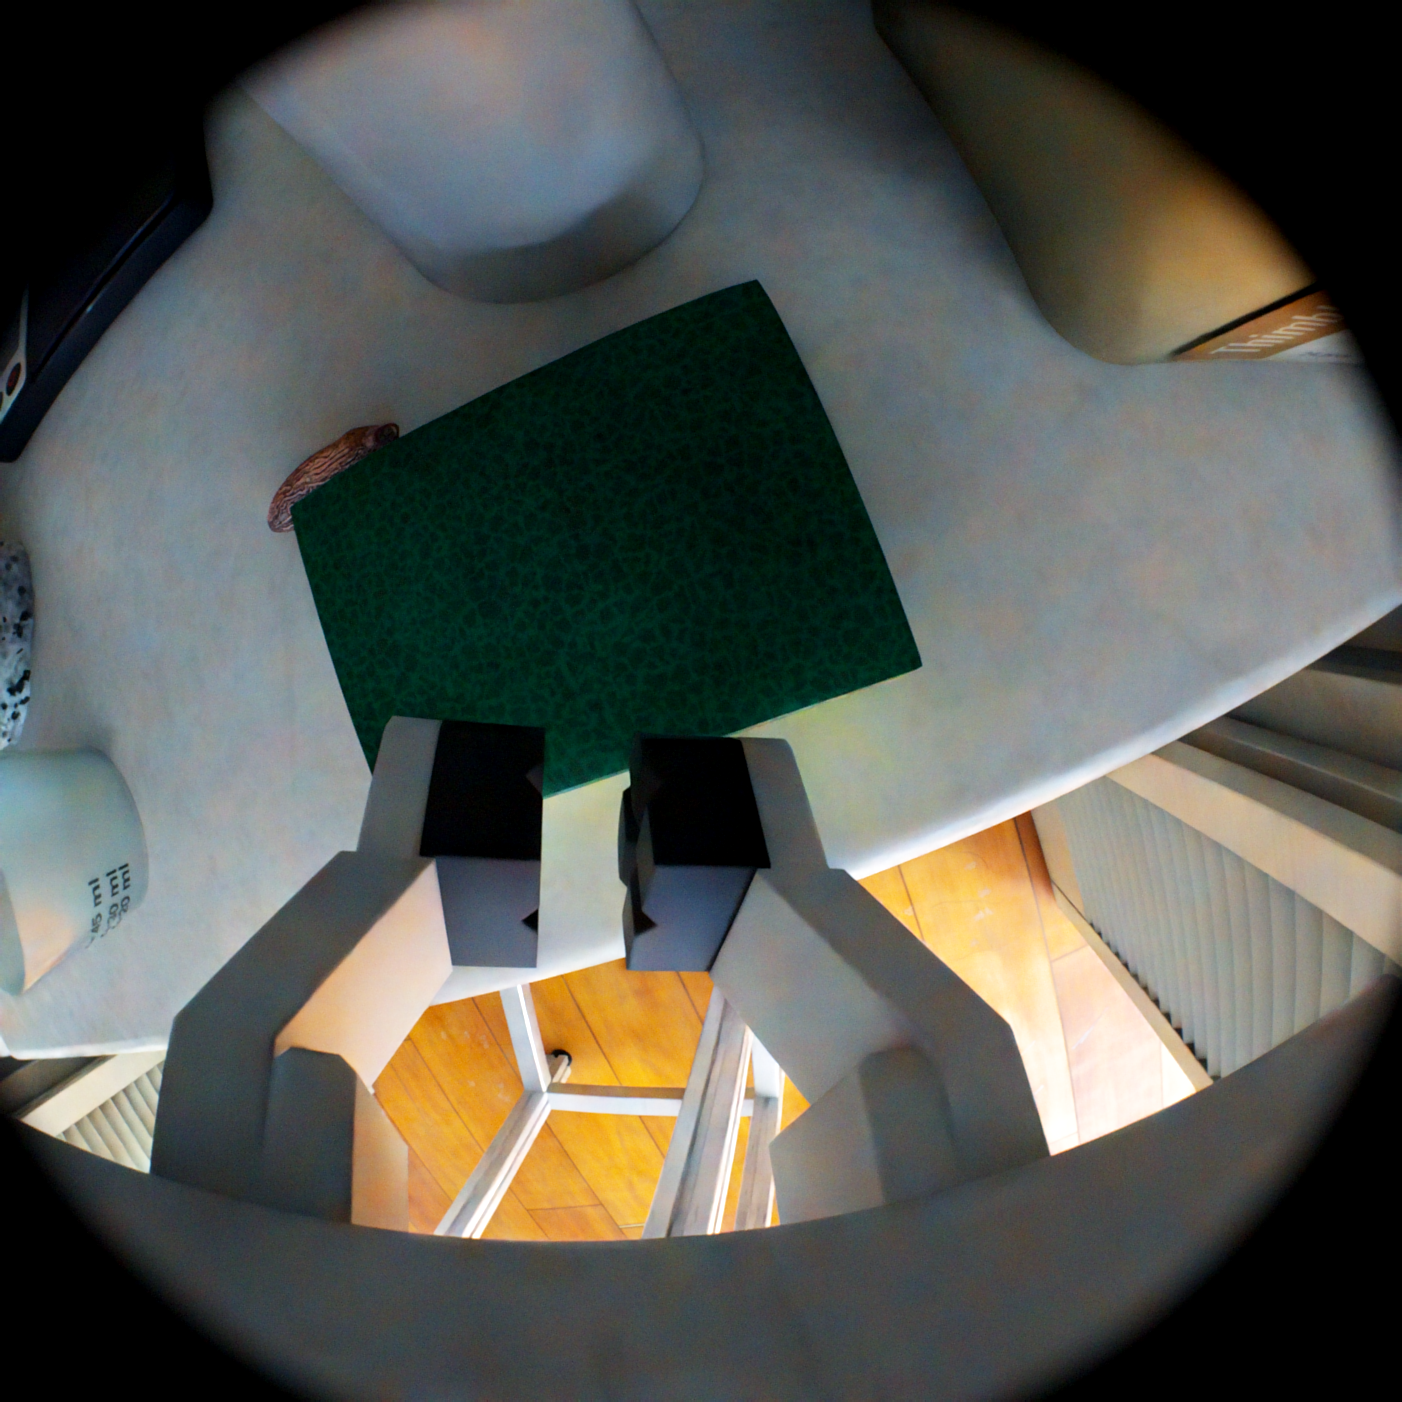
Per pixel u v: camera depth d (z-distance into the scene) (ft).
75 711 0.479
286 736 0.429
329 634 0.327
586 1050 3.824
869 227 0.321
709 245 0.339
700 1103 1.605
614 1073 3.818
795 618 0.288
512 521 0.302
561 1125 3.954
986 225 0.307
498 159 0.223
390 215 0.260
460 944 0.197
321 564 0.322
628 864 0.233
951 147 0.300
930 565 0.347
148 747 0.461
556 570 0.302
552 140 0.223
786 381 0.274
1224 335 0.205
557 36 0.166
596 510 0.295
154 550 0.435
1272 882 0.962
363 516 0.314
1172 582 0.321
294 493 0.372
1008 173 0.239
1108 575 0.328
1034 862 3.238
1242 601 0.312
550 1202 4.101
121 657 0.456
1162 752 1.428
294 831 0.439
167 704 0.450
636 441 0.288
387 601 0.318
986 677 0.349
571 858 0.403
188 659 0.439
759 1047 3.142
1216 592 0.315
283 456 0.403
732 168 0.328
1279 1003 0.974
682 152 0.289
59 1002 0.571
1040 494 0.330
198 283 0.400
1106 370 0.309
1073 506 0.327
